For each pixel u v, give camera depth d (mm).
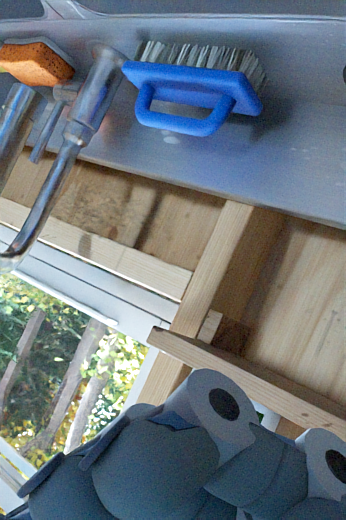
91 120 584
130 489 101
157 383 535
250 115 536
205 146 557
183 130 495
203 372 134
